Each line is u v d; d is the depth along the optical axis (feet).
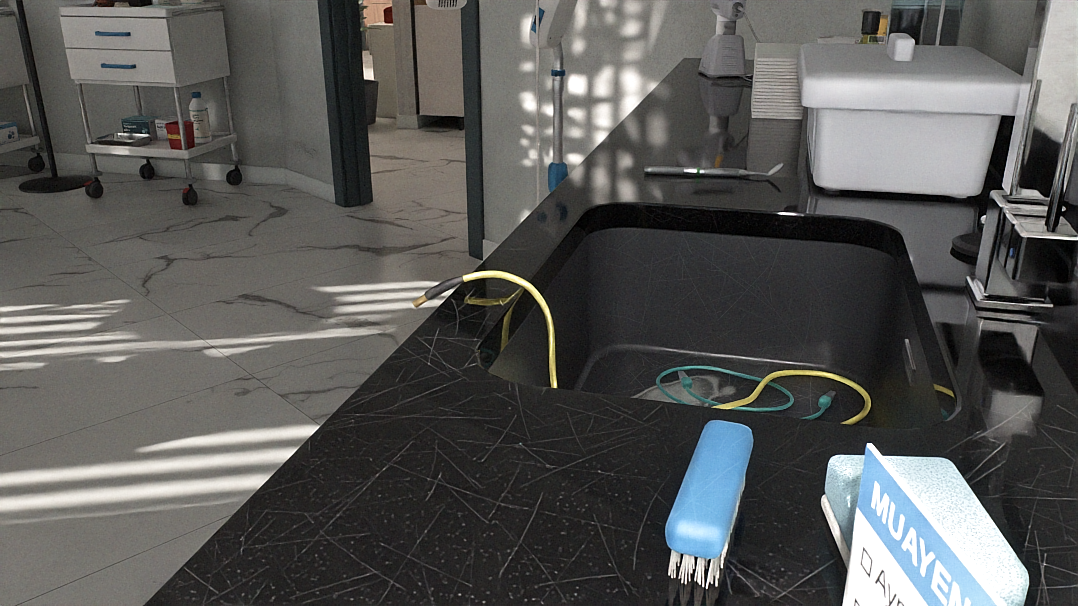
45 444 7.241
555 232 2.868
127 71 13.271
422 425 1.731
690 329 3.287
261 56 14.246
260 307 9.925
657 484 1.540
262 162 14.926
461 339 2.103
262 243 12.027
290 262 11.310
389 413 1.776
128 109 15.260
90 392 8.073
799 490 1.521
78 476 6.805
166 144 14.179
